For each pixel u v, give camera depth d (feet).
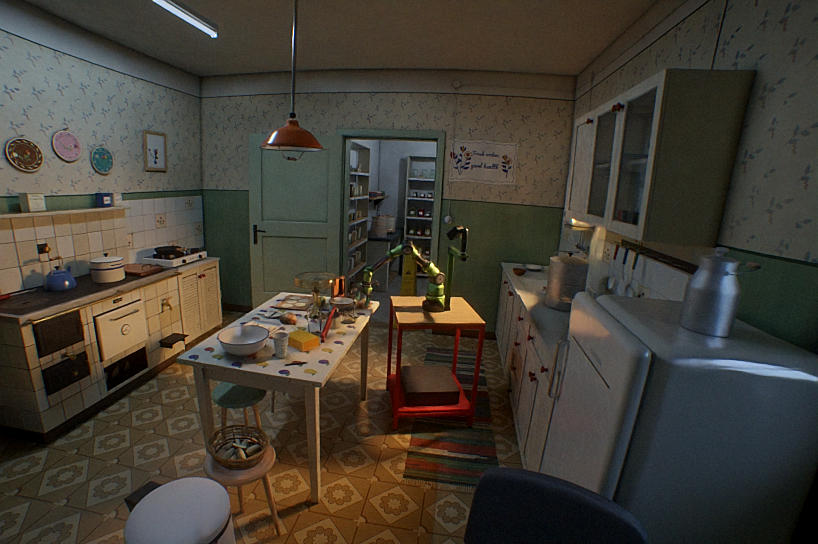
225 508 3.693
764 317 3.740
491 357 12.220
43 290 7.713
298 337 6.440
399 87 12.259
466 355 12.277
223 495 3.853
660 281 5.896
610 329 3.539
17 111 7.594
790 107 3.635
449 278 7.724
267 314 7.859
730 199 4.369
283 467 6.965
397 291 19.196
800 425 2.877
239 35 9.309
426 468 7.159
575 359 4.450
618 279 7.595
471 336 13.737
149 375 9.610
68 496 5.808
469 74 11.809
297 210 13.195
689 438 3.059
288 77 12.757
